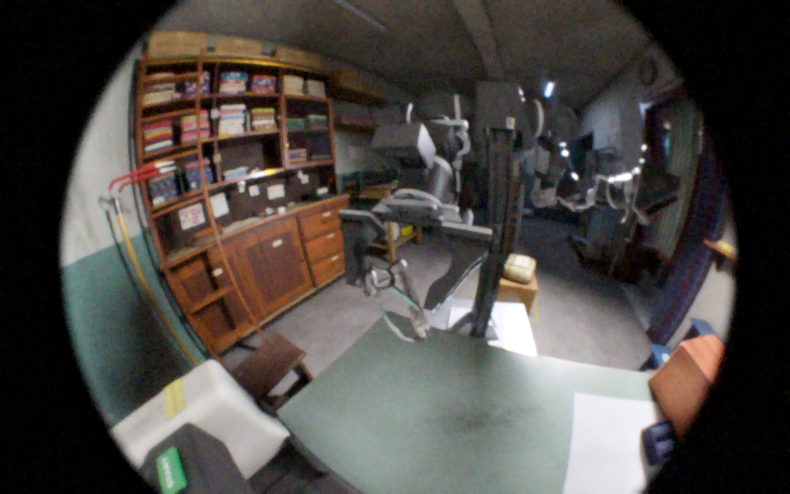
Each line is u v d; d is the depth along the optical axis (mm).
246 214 1335
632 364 534
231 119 813
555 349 919
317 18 733
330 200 1609
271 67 857
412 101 3028
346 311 1518
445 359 267
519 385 199
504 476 94
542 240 2611
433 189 180
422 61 1764
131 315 192
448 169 193
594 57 630
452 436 156
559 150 321
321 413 187
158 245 459
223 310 951
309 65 1075
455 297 1594
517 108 286
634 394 95
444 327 695
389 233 2073
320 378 240
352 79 1530
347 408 198
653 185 103
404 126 130
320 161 1559
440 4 675
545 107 265
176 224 799
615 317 942
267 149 1332
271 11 470
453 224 159
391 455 140
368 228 207
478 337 613
